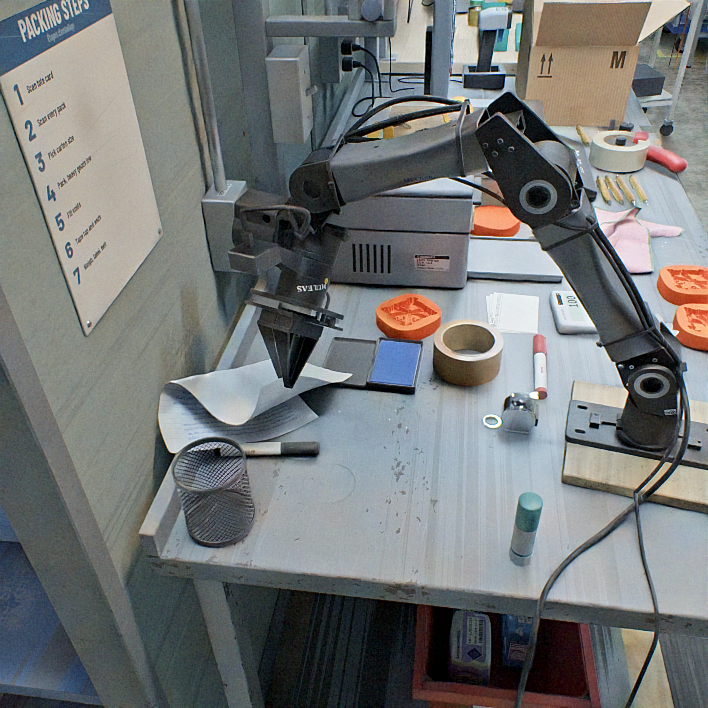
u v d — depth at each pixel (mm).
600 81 1718
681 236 1327
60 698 1076
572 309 1116
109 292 724
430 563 772
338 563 776
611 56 1681
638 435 855
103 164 696
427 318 1098
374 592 771
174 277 899
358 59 2321
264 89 960
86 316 682
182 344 941
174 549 797
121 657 837
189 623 1044
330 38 1675
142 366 822
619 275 734
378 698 1354
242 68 947
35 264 600
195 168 947
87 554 713
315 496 852
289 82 934
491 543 790
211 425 906
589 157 1598
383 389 997
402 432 935
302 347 892
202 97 909
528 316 1133
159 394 876
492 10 1947
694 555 771
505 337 1094
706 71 4933
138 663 857
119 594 791
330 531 810
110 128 706
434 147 717
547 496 841
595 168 1584
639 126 1774
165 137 845
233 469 829
